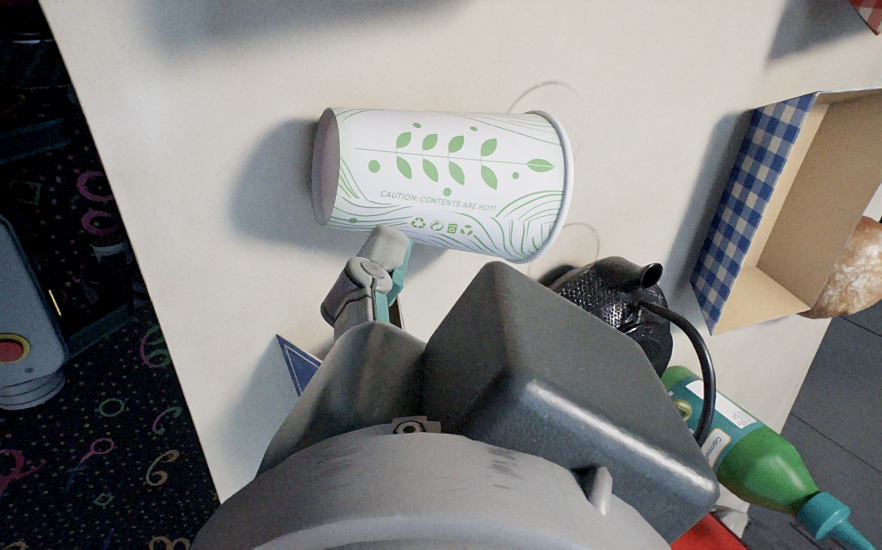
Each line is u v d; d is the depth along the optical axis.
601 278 0.382
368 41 0.276
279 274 0.314
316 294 0.331
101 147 0.247
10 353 0.795
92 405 1.404
